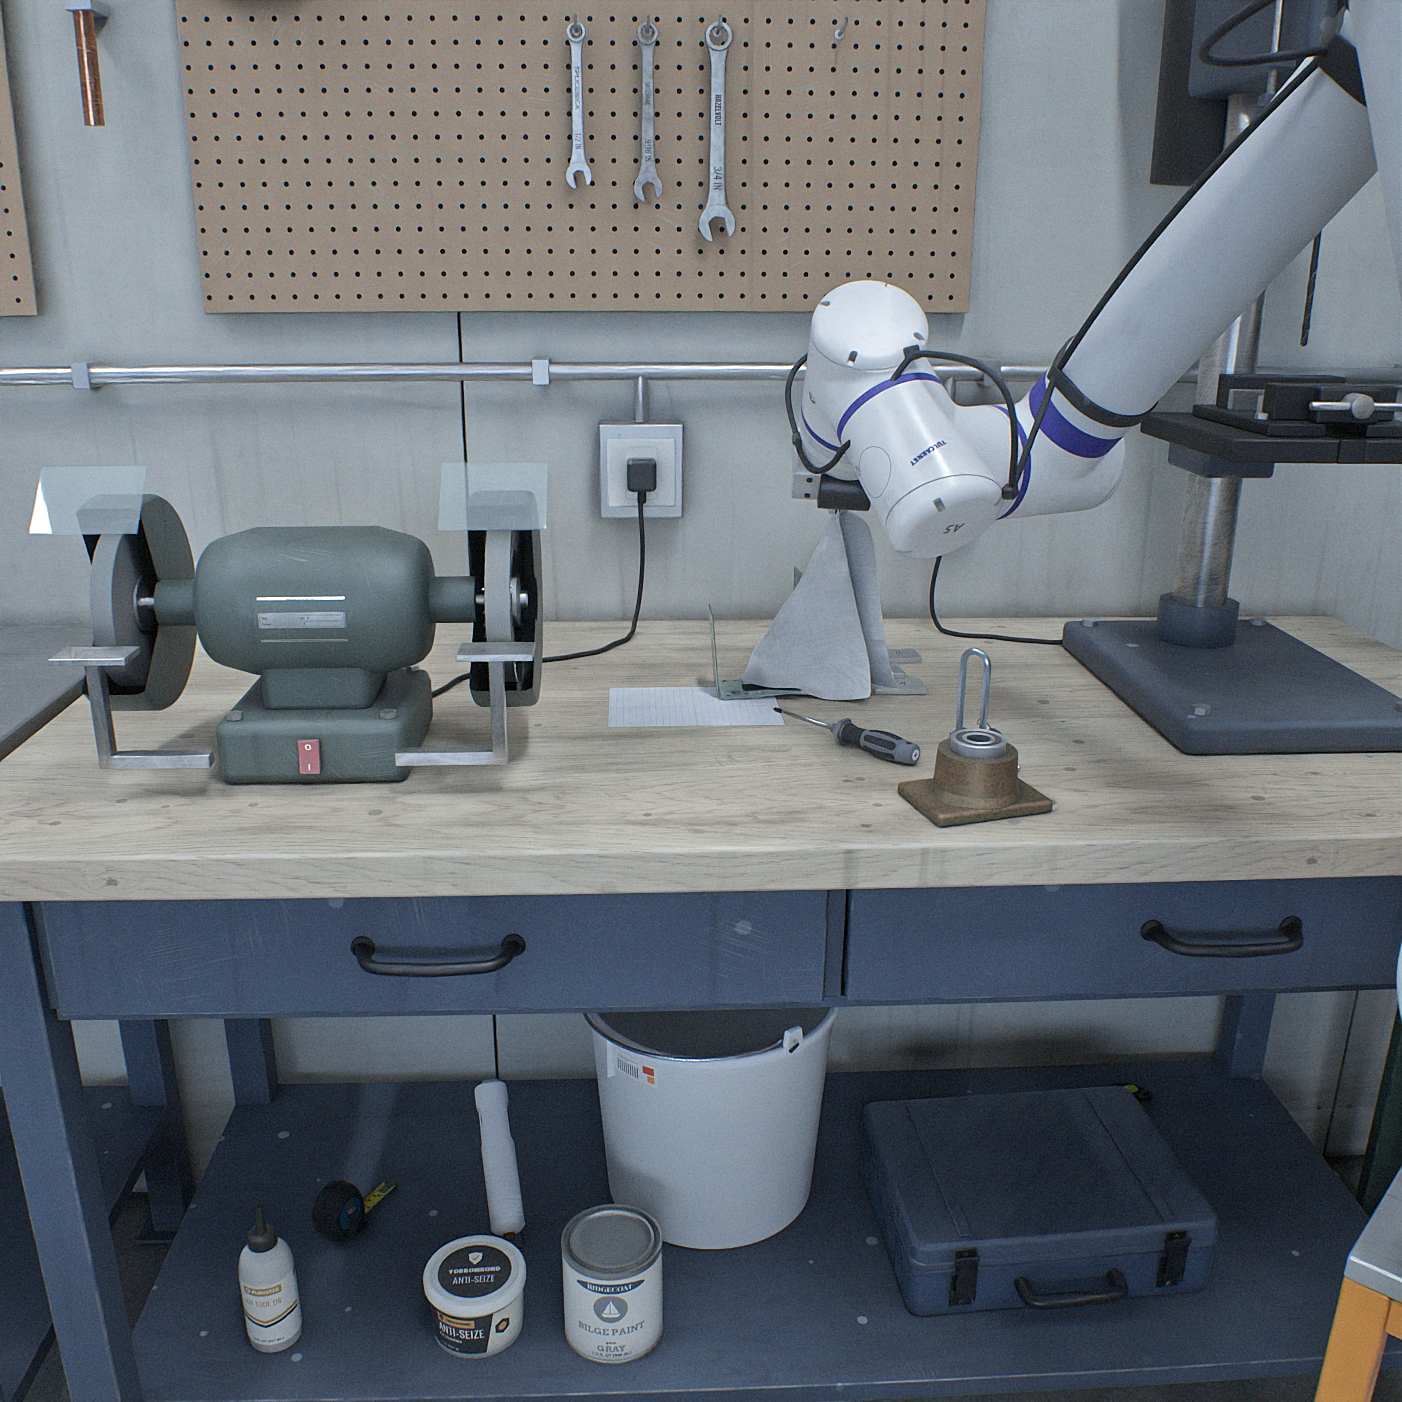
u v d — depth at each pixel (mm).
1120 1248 1436
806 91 1485
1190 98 1378
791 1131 1517
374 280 1528
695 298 1553
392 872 1031
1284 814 1103
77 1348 1224
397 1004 1119
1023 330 1606
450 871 1033
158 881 1024
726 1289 1482
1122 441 1140
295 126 1470
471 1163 1691
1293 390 1180
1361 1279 729
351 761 1150
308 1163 1687
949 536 1085
